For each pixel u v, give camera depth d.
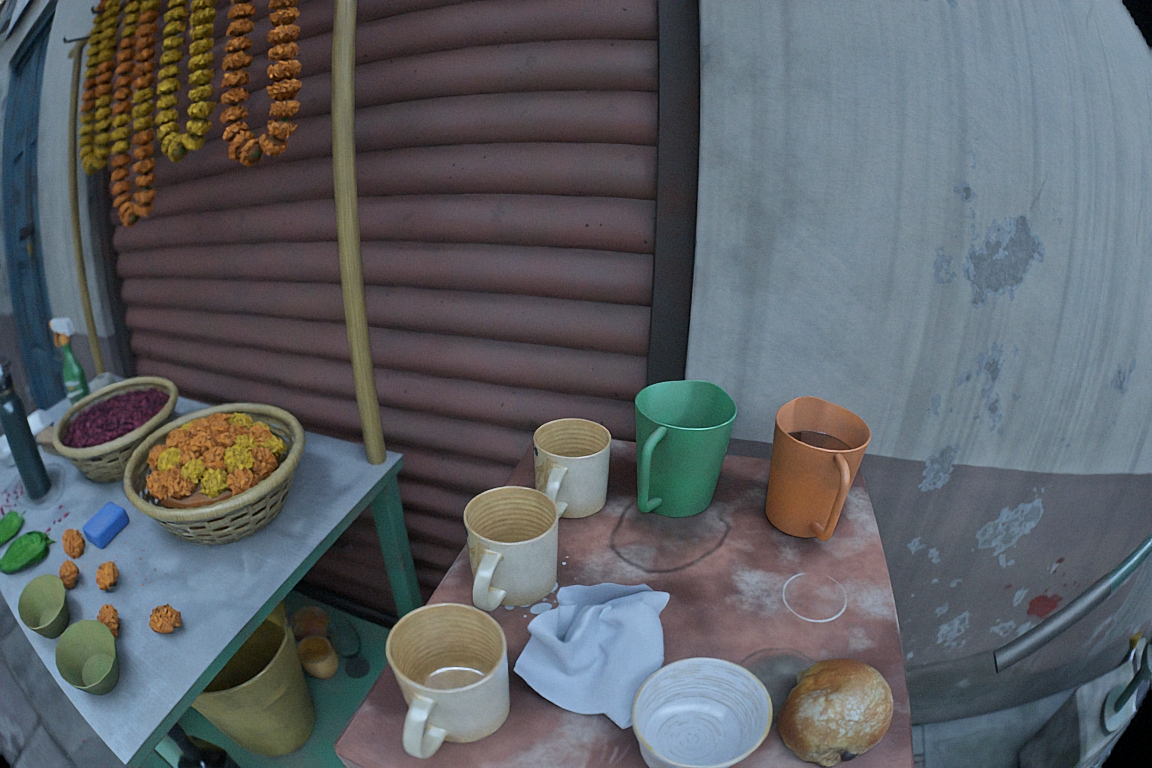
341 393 0.998
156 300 1.095
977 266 0.549
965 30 0.428
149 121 0.680
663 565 0.553
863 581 0.499
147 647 0.440
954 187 0.524
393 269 0.863
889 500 0.707
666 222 0.696
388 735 0.355
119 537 0.602
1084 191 0.432
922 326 0.606
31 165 1.236
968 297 0.568
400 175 0.797
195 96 0.612
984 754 0.688
